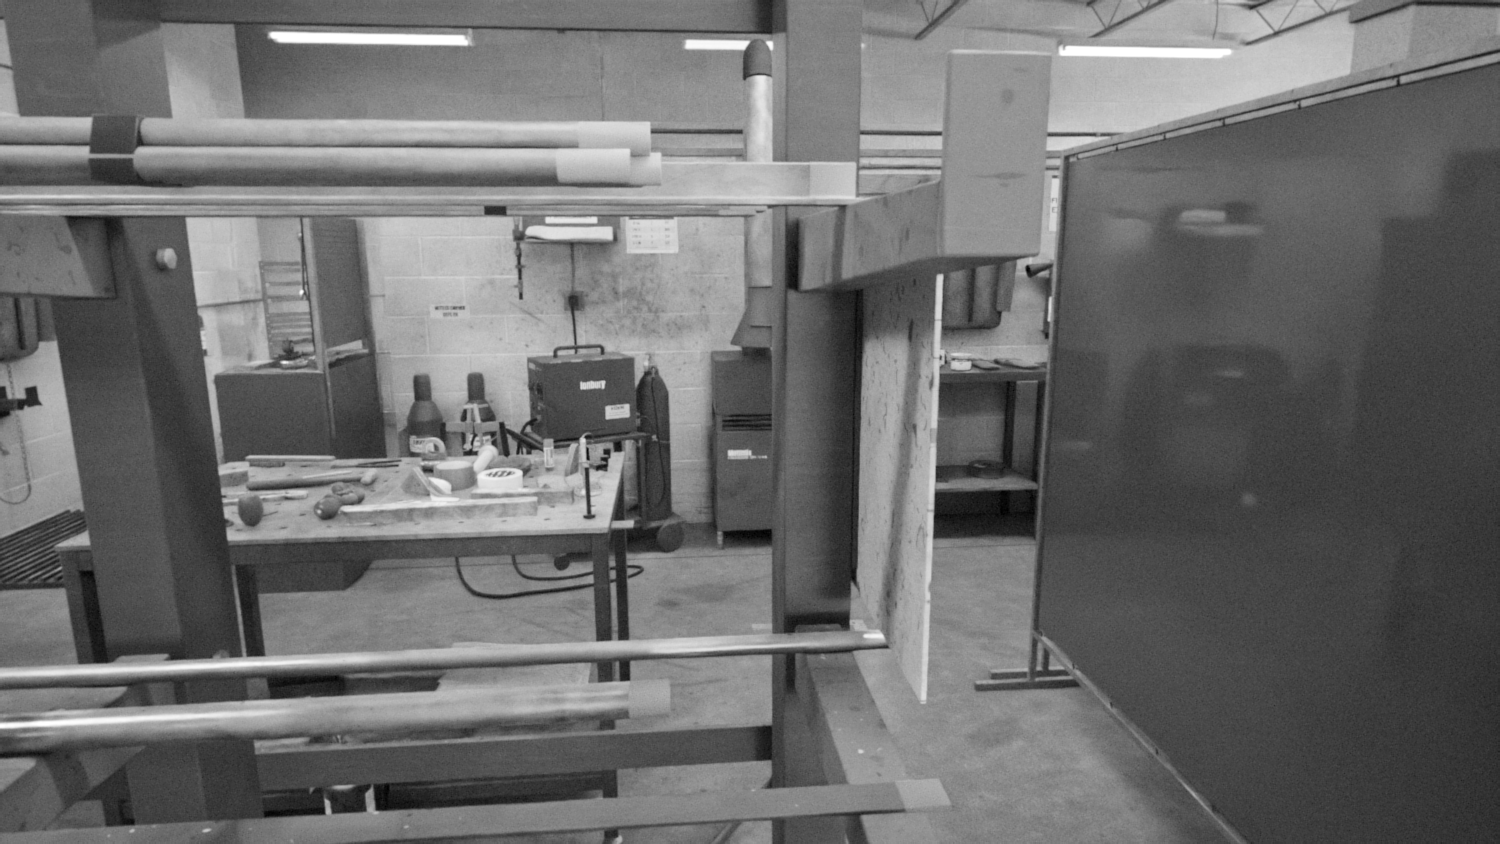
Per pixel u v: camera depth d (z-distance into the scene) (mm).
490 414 4350
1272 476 1722
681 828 2219
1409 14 1734
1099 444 2418
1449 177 1318
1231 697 1865
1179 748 2064
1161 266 2094
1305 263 1620
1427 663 1375
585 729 2302
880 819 486
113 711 560
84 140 314
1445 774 1348
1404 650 1418
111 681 637
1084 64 7443
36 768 546
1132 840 2166
